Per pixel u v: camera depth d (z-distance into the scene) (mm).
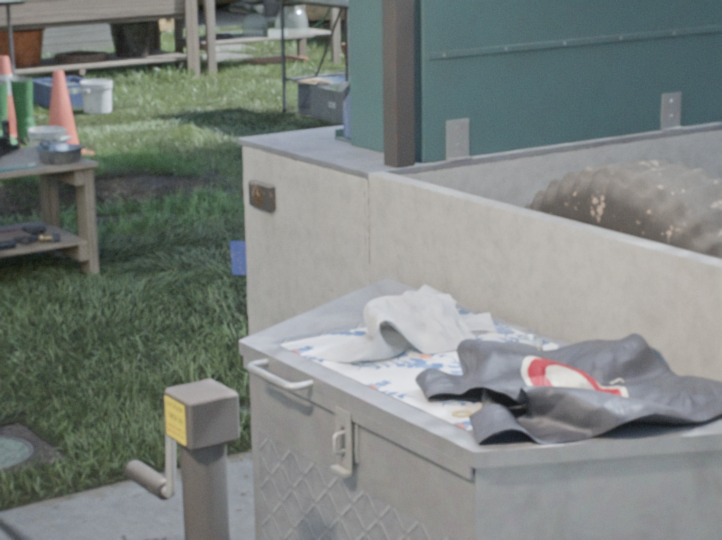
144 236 6580
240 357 4941
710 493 1953
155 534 3688
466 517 1924
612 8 2980
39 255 6208
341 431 2107
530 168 2925
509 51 2858
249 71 11724
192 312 5514
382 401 2053
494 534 1917
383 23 2724
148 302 5549
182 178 7994
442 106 2801
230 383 4695
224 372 4725
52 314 5512
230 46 13524
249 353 2301
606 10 2972
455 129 2824
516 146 2914
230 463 4119
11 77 8869
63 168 5858
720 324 2081
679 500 1948
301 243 2944
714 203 2225
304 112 9771
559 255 2333
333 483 2176
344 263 2830
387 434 2025
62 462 4072
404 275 2677
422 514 2003
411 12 2710
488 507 1907
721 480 1951
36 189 7836
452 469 1915
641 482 1933
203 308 5418
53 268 6045
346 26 10065
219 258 6241
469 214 2500
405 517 2037
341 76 10961
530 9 2870
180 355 5032
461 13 2785
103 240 6528
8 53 10905
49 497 3912
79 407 4473
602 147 3015
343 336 2332
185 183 7943
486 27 2822
